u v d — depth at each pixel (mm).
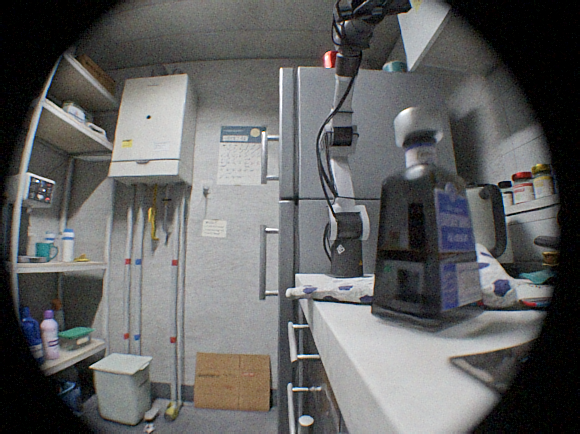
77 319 1432
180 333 1424
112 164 1306
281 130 783
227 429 1142
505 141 690
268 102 1584
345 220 578
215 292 1451
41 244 1018
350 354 132
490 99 739
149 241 1487
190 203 1512
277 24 1336
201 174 1532
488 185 475
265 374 1370
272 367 1400
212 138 1559
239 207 1507
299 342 711
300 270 733
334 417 241
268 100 1586
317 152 590
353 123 784
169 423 1148
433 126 189
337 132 656
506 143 687
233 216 1501
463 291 168
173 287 1371
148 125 1330
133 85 1362
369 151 773
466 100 868
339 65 554
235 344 1416
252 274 1461
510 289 199
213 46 1497
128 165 1304
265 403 1324
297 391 498
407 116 198
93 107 1454
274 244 1480
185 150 1394
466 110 875
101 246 1485
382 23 1286
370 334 165
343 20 397
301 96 796
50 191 986
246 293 1449
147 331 1425
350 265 557
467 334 151
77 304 1443
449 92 969
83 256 1306
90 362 1400
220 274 1462
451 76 941
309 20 1303
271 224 1494
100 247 1484
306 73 806
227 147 1550
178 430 1100
